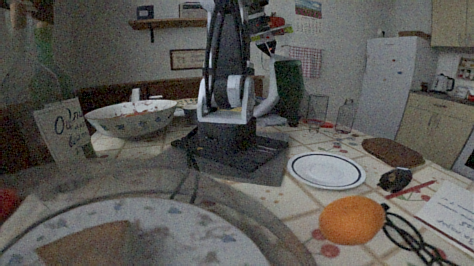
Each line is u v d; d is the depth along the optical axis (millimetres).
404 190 193
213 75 238
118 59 1096
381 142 307
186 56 1213
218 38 203
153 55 1155
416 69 1165
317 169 267
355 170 247
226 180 255
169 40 1133
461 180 195
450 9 765
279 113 599
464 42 794
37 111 150
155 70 1211
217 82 268
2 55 404
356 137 406
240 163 267
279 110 581
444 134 1008
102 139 416
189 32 1140
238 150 305
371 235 111
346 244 118
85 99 1048
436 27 949
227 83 265
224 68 256
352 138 396
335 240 122
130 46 1077
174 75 1266
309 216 180
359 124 1889
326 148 351
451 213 135
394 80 1362
